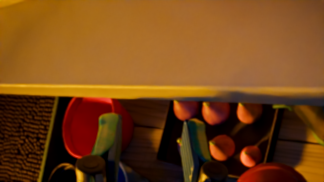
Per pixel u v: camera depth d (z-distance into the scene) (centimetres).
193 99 18.5
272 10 15.1
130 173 62.5
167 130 68.5
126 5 20.0
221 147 58.2
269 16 15.1
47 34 23.7
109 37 20.4
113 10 20.5
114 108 67.5
